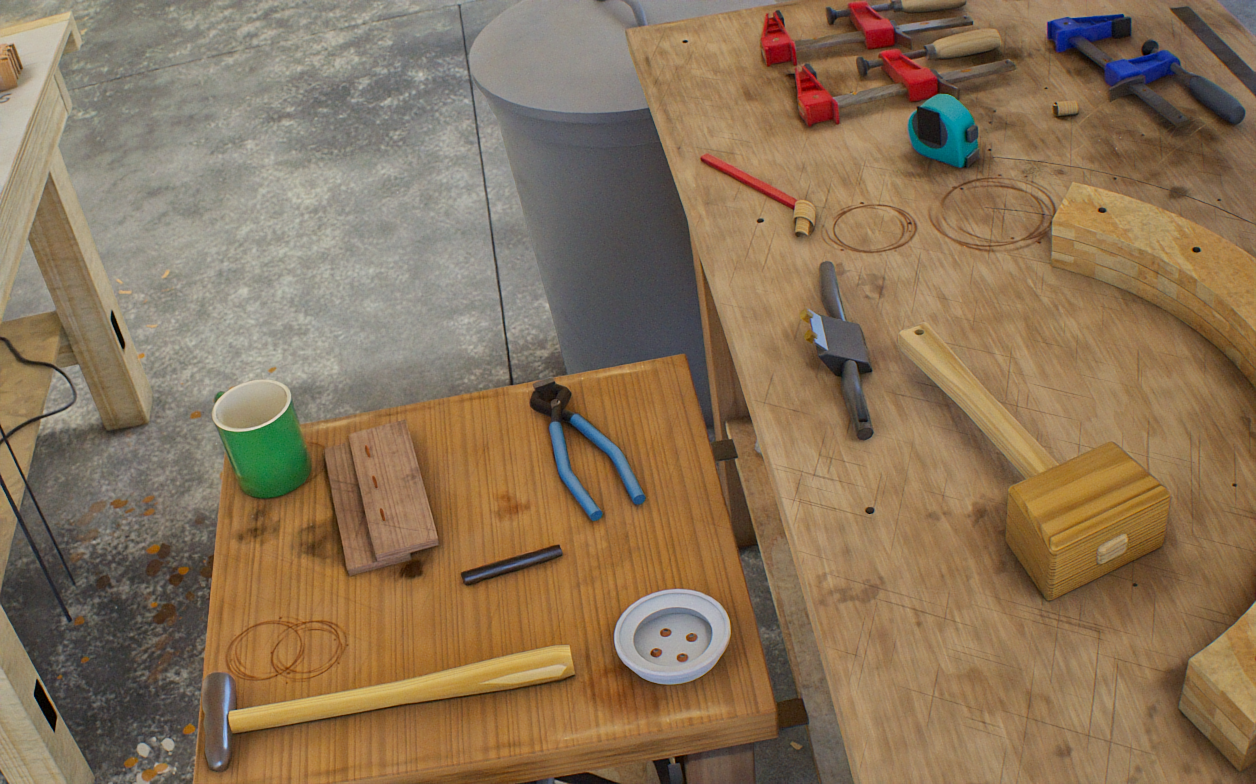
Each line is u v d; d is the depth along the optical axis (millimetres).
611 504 1495
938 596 1172
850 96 1758
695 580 1390
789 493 1305
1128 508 1105
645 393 1612
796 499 1297
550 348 2977
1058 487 1143
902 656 1135
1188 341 1317
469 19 4217
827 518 1271
